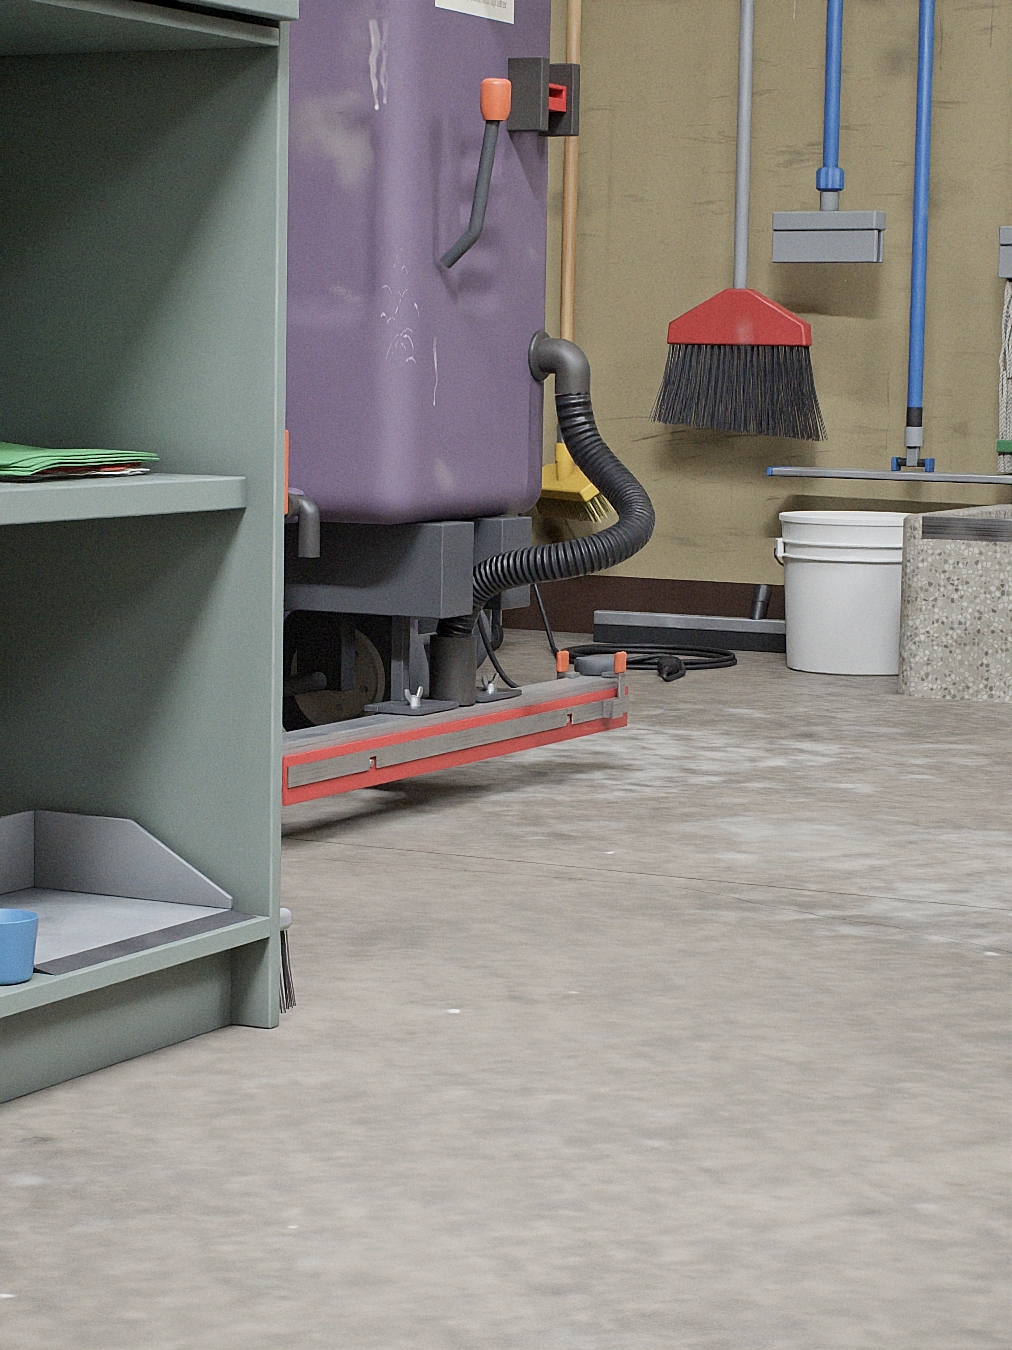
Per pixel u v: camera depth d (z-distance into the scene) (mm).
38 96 2203
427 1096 1994
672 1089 2024
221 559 2166
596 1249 1660
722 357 5010
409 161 3056
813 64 5045
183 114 2150
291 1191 1763
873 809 3298
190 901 2189
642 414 5233
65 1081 2017
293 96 3089
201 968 2155
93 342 2199
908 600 4407
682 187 5166
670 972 2408
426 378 3103
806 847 3034
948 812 3285
